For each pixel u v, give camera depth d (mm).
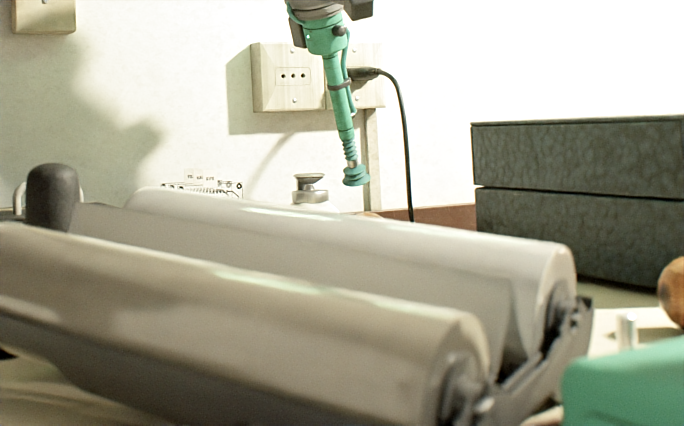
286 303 452
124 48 1116
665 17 1383
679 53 1385
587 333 551
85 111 1094
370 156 1196
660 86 1367
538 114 1293
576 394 388
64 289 523
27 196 717
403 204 1213
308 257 549
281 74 1144
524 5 1303
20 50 1078
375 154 1198
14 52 1075
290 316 444
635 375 370
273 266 569
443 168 1237
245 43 1165
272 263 569
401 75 1230
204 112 1140
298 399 424
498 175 1001
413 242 566
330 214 620
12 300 542
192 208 668
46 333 514
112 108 1105
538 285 509
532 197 949
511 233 980
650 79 1362
